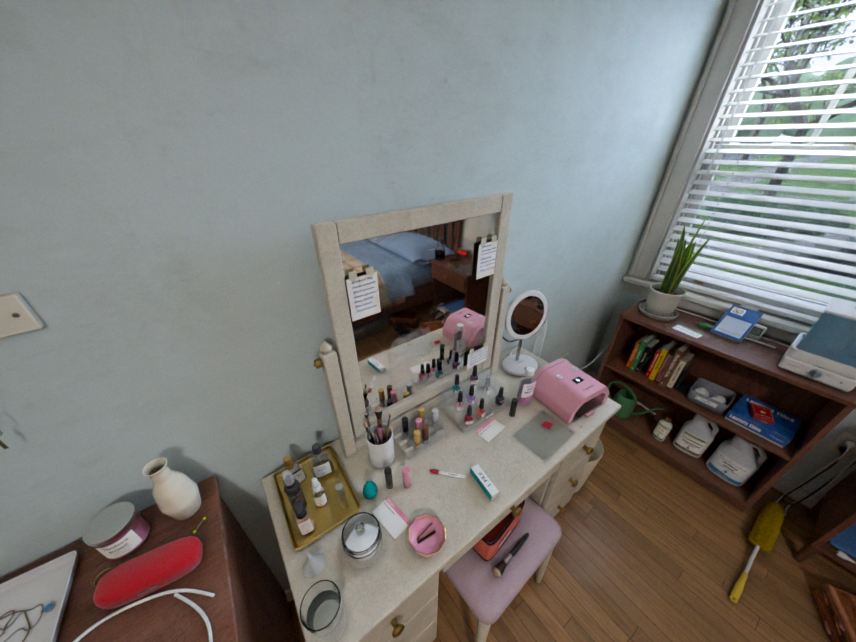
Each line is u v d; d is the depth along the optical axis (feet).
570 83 3.004
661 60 3.691
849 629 3.473
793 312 4.447
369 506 2.604
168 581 1.876
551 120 3.070
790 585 4.059
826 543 4.040
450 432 3.233
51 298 1.578
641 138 4.182
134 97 1.451
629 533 4.617
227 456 2.576
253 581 2.632
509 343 4.501
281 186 1.957
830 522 3.988
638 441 5.886
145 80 1.448
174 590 1.867
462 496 2.661
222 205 1.823
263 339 2.321
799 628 3.709
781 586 4.051
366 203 2.330
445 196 2.723
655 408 5.668
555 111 3.049
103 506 2.170
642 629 3.728
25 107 1.291
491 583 2.956
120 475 2.146
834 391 3.627
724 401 4.777
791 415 4.535
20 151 1.331
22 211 1.404
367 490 2.586
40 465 1.855
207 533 2.150
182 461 2.366
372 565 2.246
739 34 3.931
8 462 1.761
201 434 2.361
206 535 2.139
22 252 1.456
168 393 2.097
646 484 5.249
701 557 4.344
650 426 5.962
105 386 1.873
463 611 3.899
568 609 3.897
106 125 1.438
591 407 3.454
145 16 1.369
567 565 4.292
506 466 2.892
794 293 4.333
